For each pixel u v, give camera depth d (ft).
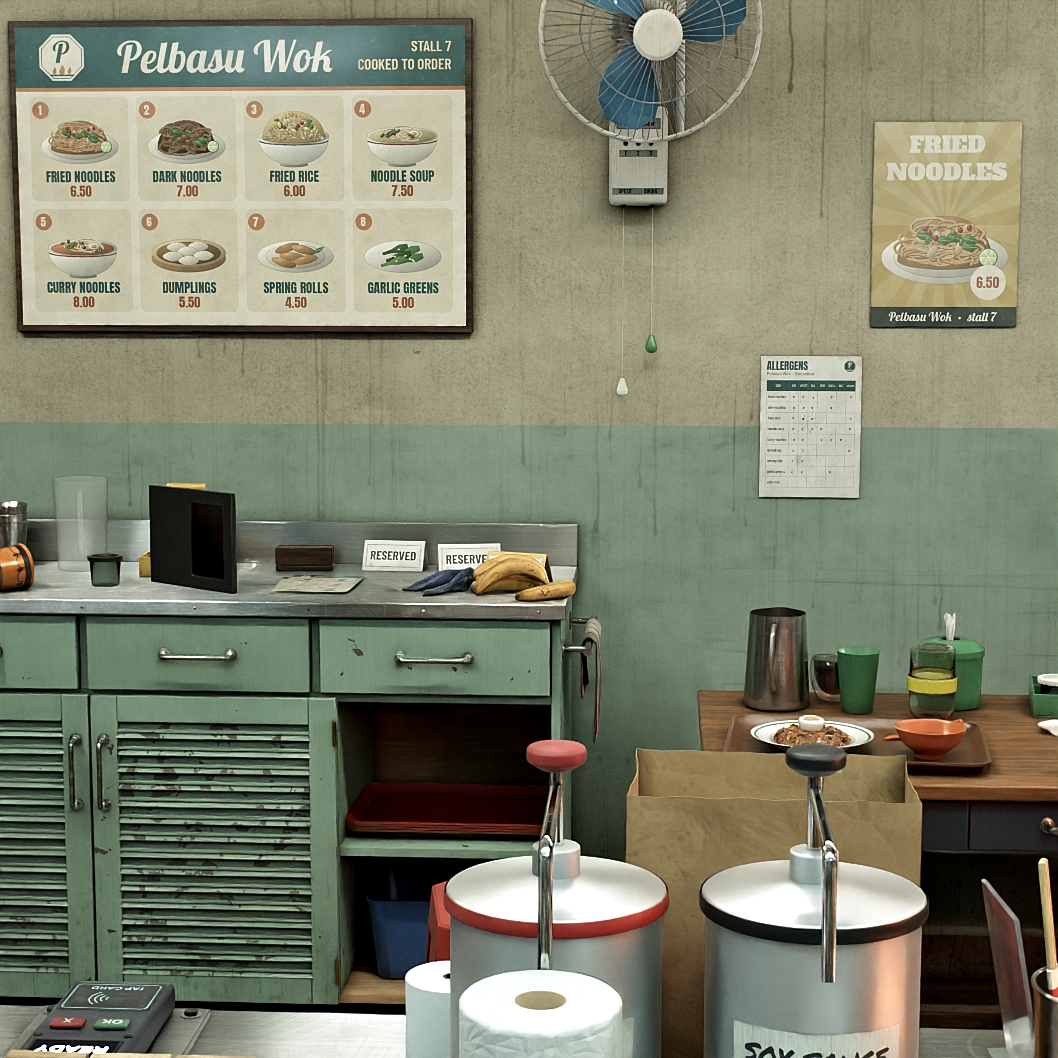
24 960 13.288
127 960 13.250
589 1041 3.978
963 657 11.858
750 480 14.184
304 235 14.108
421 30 13.876
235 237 14.142
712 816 5.052
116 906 13.162
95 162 14.139
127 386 14.389
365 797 13.972
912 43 13.732
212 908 13.120
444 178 13.994
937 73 13.746
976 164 13.792
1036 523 14.091
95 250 14.218
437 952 9.776
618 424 14.194
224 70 13.998
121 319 14.269
